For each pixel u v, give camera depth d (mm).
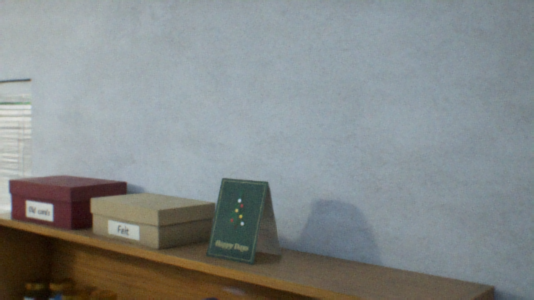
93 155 1632
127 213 1253
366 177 1108
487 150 969
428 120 1030
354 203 1126
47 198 1437
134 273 1491
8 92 1934
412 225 1054
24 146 1923
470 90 983
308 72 1183
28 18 1818
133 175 1528
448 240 1014
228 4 1309
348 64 1125
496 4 953
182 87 1407
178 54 1412
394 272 1033
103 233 1321
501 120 954
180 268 1386
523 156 934
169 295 1412
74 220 1395
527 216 933
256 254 1160
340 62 1136
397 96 1065
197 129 1380
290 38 1208
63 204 1405
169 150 1441
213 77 1344
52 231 1397
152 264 1447
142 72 1495
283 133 1225
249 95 1279
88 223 1425
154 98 1470
